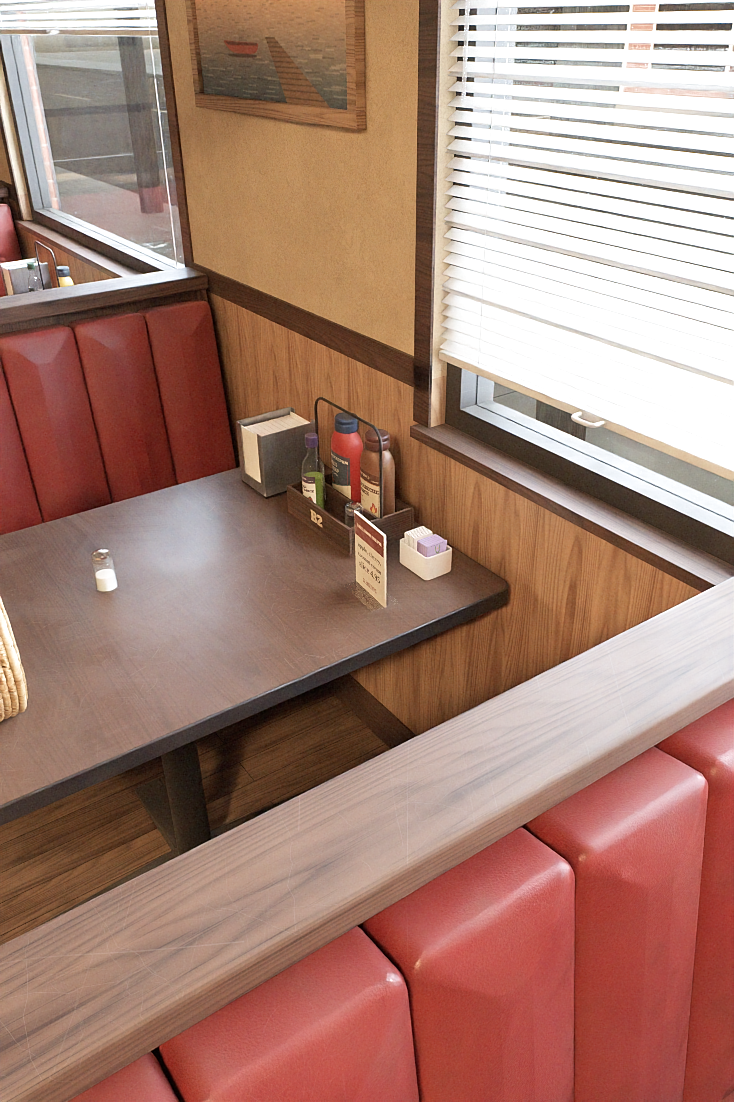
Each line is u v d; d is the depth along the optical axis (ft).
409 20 4.826
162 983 2.053
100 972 2.078
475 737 2.739
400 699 7.325
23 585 5.463
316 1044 2.142
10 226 12.084
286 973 2.295
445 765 2.638
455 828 2.433
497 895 2.466
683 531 4.497
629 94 3.950
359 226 5.781
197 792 6.185
